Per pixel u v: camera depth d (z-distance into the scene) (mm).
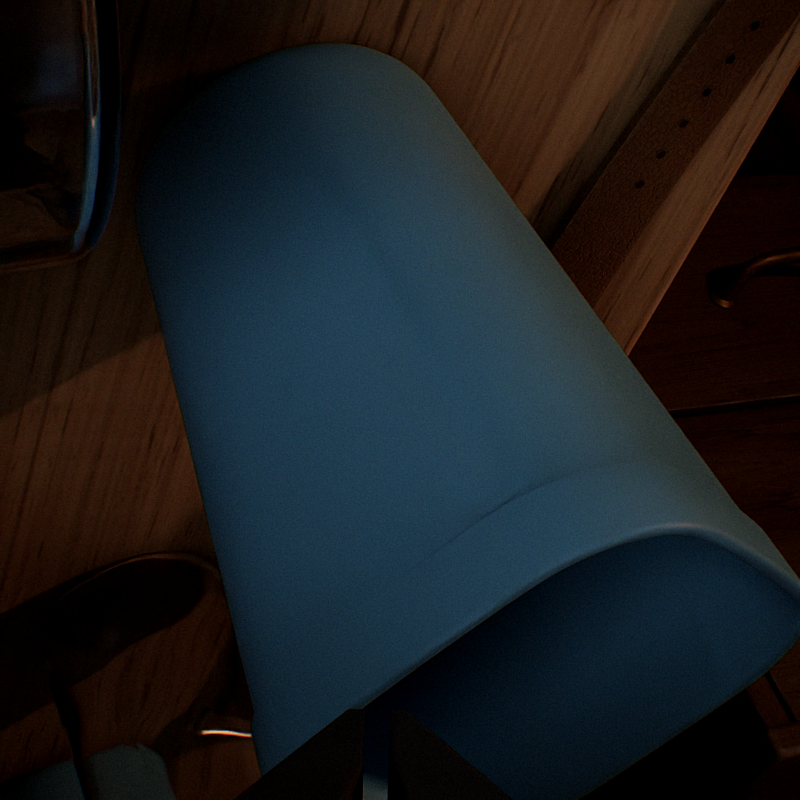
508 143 280
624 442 192
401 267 208
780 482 1093
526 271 214
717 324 1180
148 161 243
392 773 137
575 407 193
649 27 272
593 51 271
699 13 274
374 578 190
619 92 281
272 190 223
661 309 1171
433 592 184
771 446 1113
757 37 280
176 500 323
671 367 1134
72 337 275
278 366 211
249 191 225
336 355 206
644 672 235
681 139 293
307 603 195
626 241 309
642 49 275
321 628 192
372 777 225
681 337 1158
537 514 182
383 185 219
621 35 271
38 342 273
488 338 200
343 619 191
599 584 241
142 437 303
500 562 181
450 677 245
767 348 1181
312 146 225
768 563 199
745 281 1184
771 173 1605
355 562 192
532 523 181
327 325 208
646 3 267
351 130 226
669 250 323
